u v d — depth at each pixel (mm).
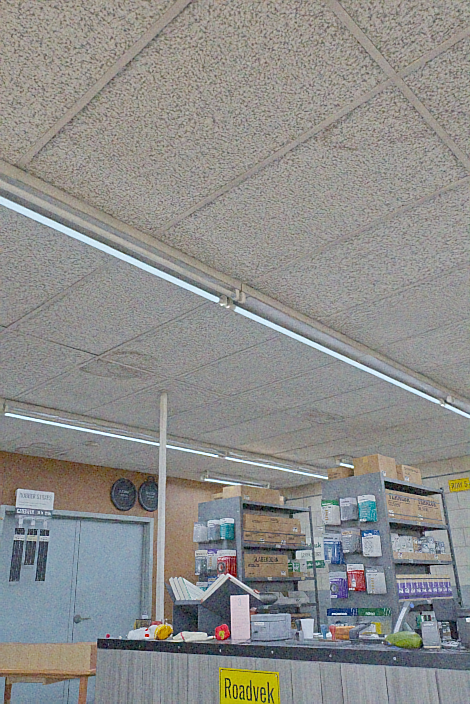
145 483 7030
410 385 4196
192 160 2030
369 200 2272
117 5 1494
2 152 1971
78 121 1854
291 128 1908
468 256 2685
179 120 1856
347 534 4766
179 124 1872
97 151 1978
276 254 2615
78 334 3348
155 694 2920
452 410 5025
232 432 5470
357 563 4777
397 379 4067
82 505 6359
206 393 4397
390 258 2682
